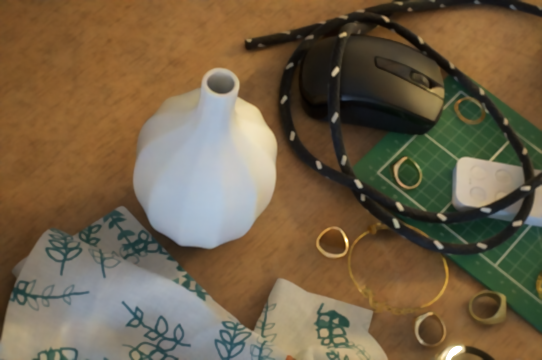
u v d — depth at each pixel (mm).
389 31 848
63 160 747
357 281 731
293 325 702
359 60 779
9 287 693
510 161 797
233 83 627
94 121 766
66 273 672
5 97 766
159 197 663
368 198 753
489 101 810
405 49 803
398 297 730
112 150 756
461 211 757
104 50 799
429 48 830
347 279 731
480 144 801
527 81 842
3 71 777
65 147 752
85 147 754
